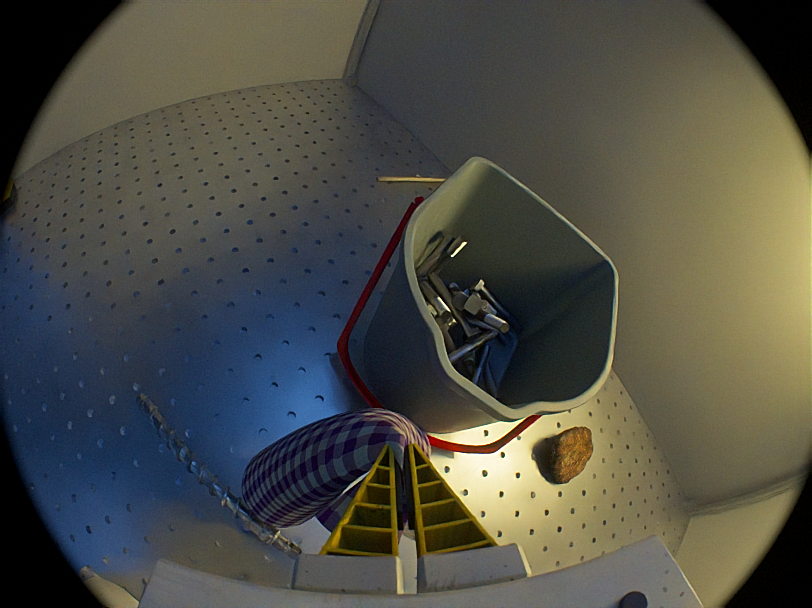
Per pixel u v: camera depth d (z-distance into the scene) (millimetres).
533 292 578
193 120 644
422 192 787
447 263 626
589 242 470
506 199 492
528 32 519
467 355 505
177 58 534
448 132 824
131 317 400
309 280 558
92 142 490
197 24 485
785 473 357
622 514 550
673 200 484
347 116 857
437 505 86
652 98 418
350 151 773
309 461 175
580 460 541
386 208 713
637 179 525
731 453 509
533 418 435
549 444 574
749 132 294
